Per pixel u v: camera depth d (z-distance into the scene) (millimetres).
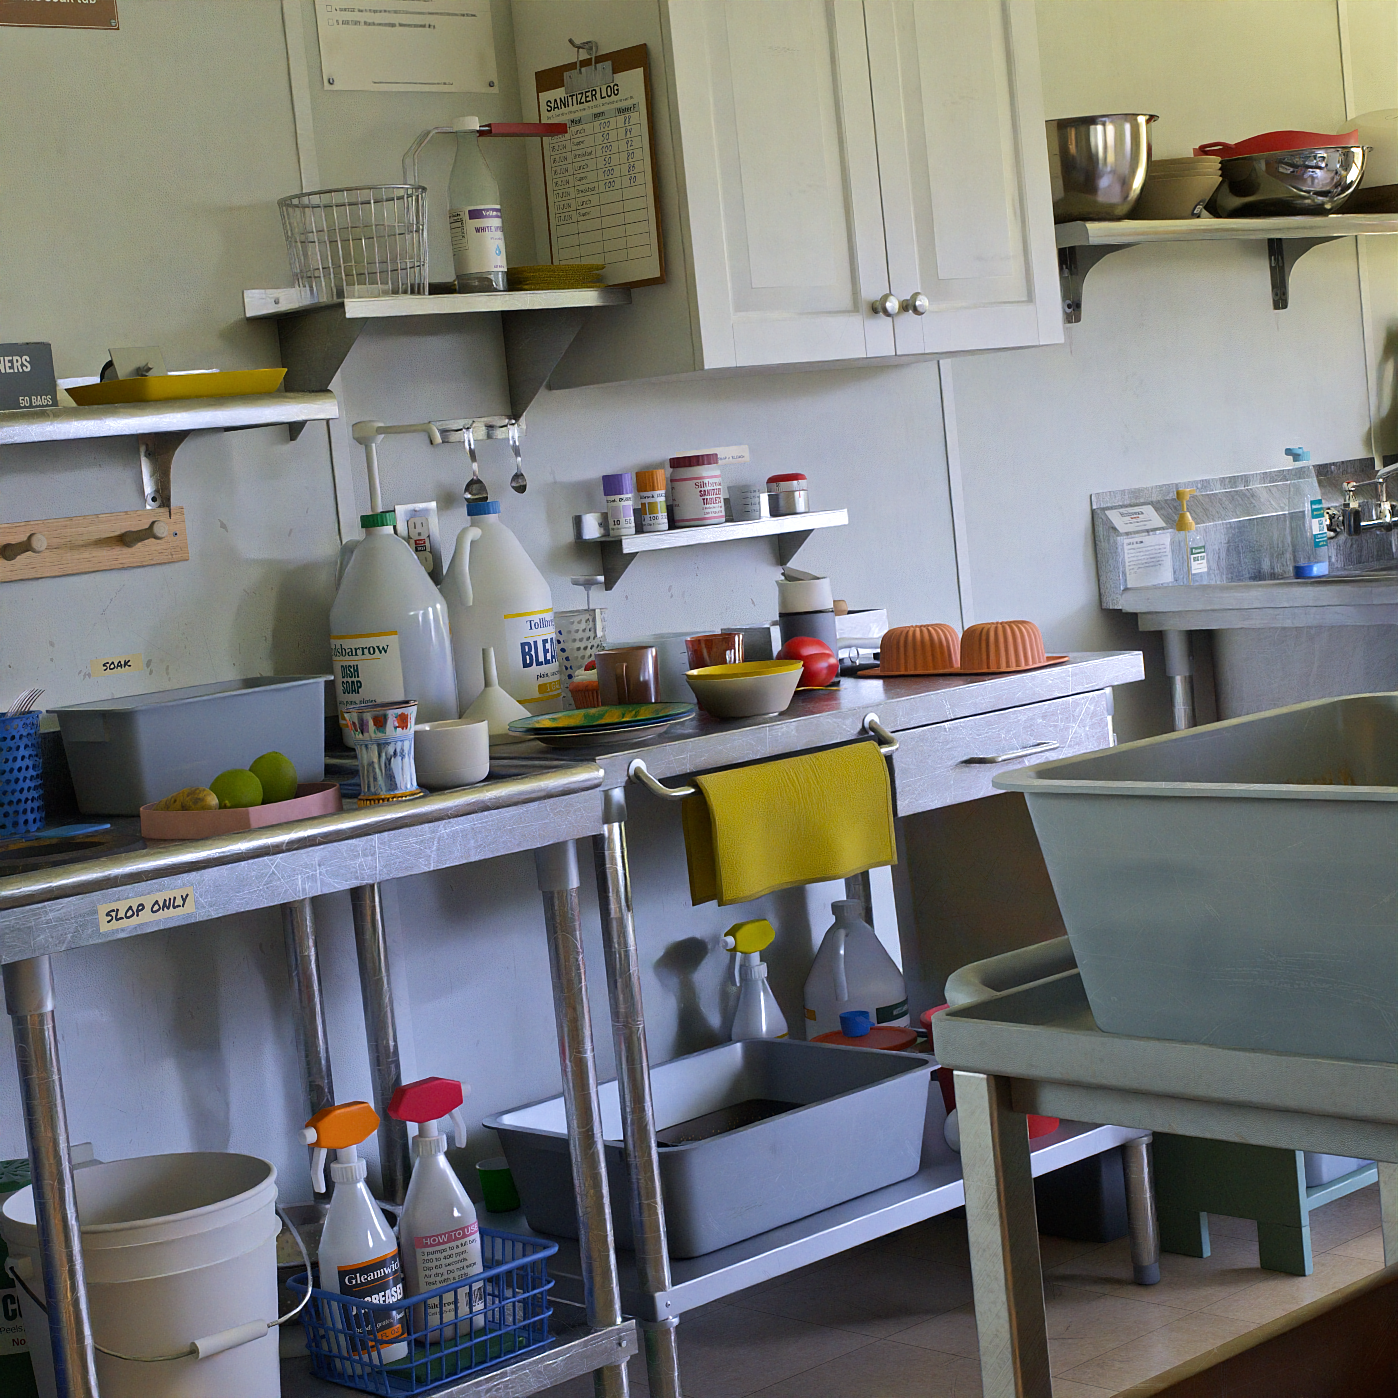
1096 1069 1479
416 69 3846
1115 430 4879
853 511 4431
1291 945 1447
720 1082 3956
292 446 3706
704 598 4211
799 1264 3505
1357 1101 1361
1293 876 1434
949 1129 3804
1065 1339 3795
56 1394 2914
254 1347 2945
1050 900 4113
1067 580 4787
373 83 3796
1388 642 4504
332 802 3083
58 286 3471
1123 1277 4041
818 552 4377
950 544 4586
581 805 3178
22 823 3228
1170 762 1665
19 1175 3177
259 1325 2915
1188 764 1676
